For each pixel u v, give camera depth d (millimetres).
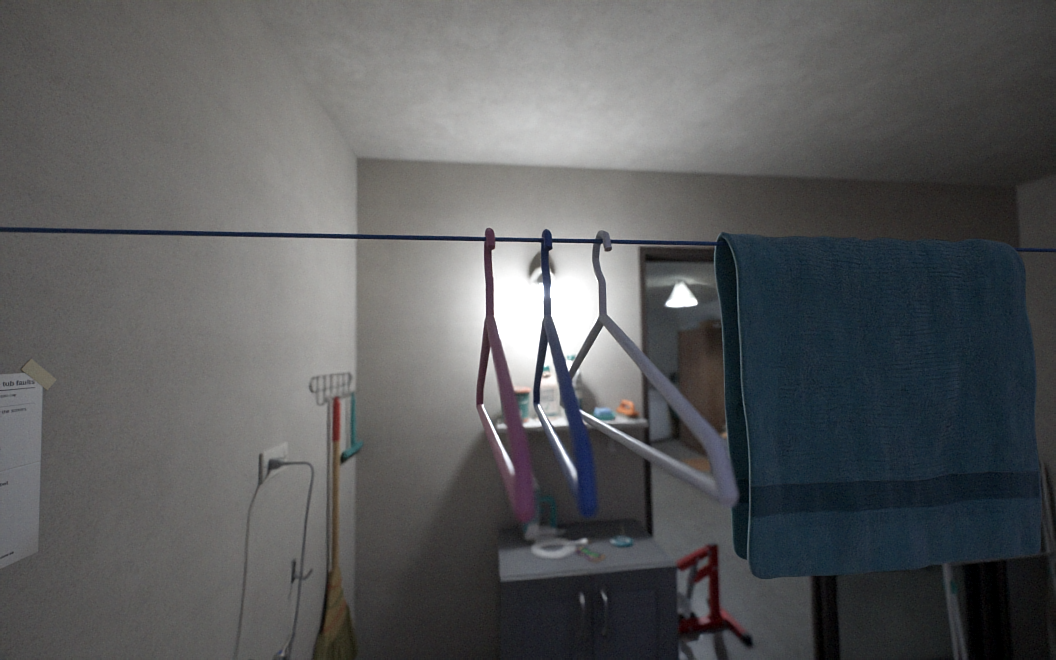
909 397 437
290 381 1124
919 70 1235
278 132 1072
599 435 1801
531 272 1797
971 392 452
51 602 505
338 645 1361
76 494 537
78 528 539
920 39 1110
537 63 1178
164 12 693
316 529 1283
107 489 581
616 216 1862
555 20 1025
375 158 1733
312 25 1028
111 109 593
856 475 423
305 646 1199
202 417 776
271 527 1018
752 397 406
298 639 1155
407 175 1747
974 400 452
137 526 630
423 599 1670
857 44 1124
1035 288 2093
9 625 461
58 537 514
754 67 1210
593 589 1356
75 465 536
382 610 1647
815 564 411
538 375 537
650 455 297
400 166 1745
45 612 498
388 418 1687
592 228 1844
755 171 1925
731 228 1935
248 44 940
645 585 1380
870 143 1676
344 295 1557
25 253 481
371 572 1649
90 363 558
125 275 613
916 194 2081
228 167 862
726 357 448
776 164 1855
